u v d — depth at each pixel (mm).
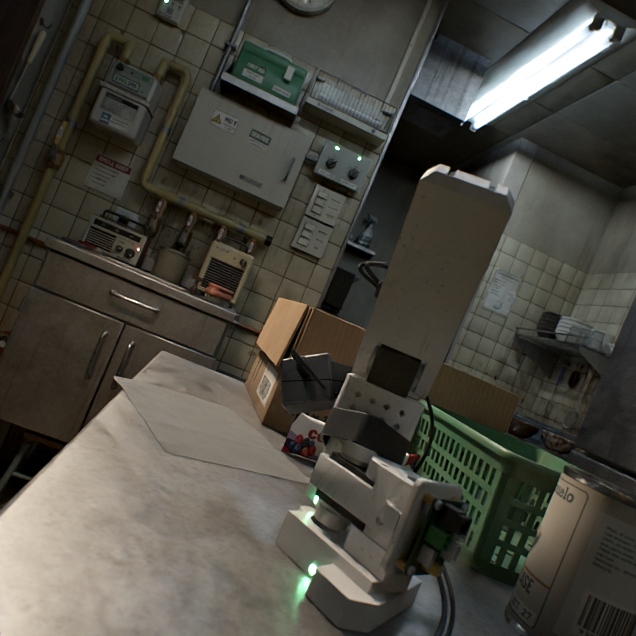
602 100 2608
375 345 371
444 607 317
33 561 226
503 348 3325
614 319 2991
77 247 1674
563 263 3355
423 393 363
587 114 2771
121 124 1948
